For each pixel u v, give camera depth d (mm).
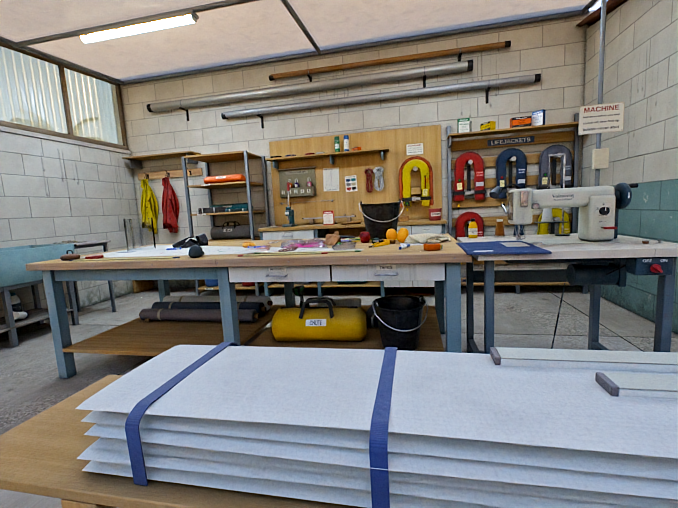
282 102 4523
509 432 448
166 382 626
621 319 2901
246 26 3555
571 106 3856
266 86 4539
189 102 4647
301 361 686
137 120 4996
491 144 4048
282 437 508
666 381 514
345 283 4176
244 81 4591
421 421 479
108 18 3265
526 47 3870
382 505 464
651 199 2779
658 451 404
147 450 557
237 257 1956
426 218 4320
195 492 530
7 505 1305
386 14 3477
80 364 2573
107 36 3360
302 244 2364
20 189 3647
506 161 3995
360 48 4207
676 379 518
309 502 501
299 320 2168
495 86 3915
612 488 405
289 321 2169
